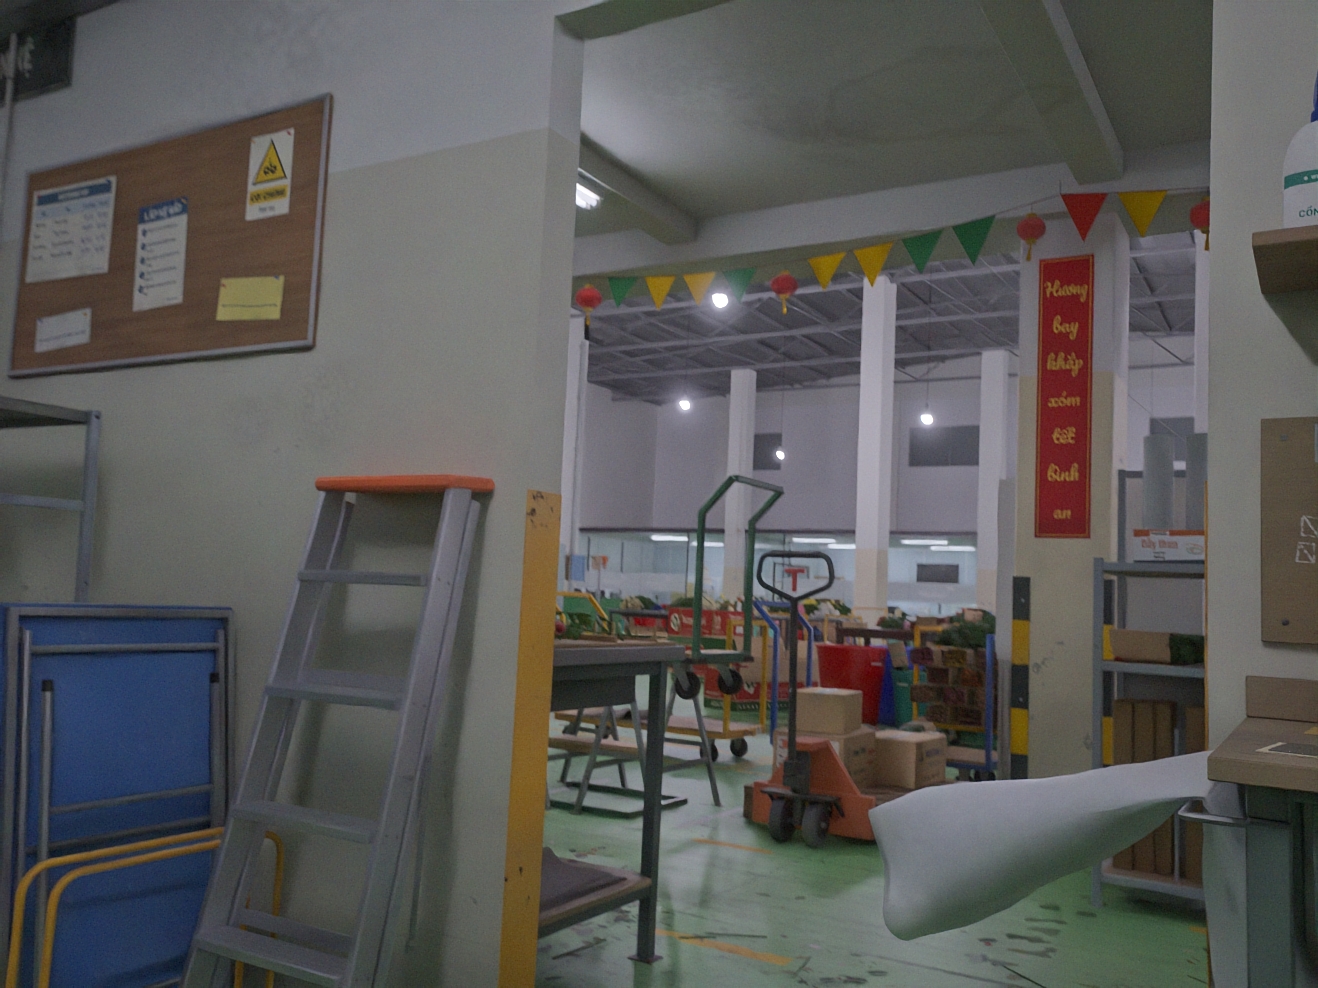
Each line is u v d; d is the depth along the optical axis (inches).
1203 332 486.30
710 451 1436.29
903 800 194.94
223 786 102.30
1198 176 182.46
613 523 1386.64
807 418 1371.42
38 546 128.65
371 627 101.18
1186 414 1155.39
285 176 112.50
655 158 199.79
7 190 139.50
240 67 118.82
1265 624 64.71
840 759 195.86
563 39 98.66
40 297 132.51
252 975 104.19
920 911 145.10
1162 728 155.24
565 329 98.58
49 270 132.08
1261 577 65.07
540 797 94.77
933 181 204.68
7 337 136.27
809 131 185.56
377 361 104.24
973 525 1254.37
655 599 1455.10
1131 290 1040.82
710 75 167.56
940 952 128.23
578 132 100.53
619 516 1398.61
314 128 111.06
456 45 103.11
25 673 88.58
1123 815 155.65
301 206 110.90
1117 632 156.13
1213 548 66.98
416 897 85.85
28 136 138.29
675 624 530.37
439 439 99.33
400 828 84.70
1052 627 190.39
